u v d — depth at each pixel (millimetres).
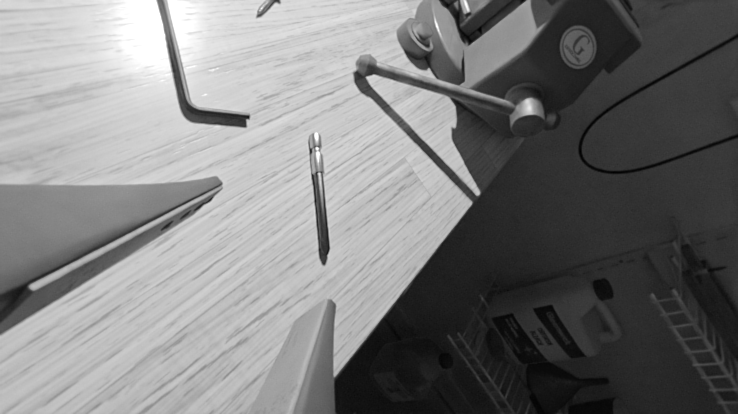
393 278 258
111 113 183
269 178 225
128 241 88
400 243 273
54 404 138
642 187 841
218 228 196
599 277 977
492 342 984
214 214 197
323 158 256
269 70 253
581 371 1130
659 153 798
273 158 231
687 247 731
